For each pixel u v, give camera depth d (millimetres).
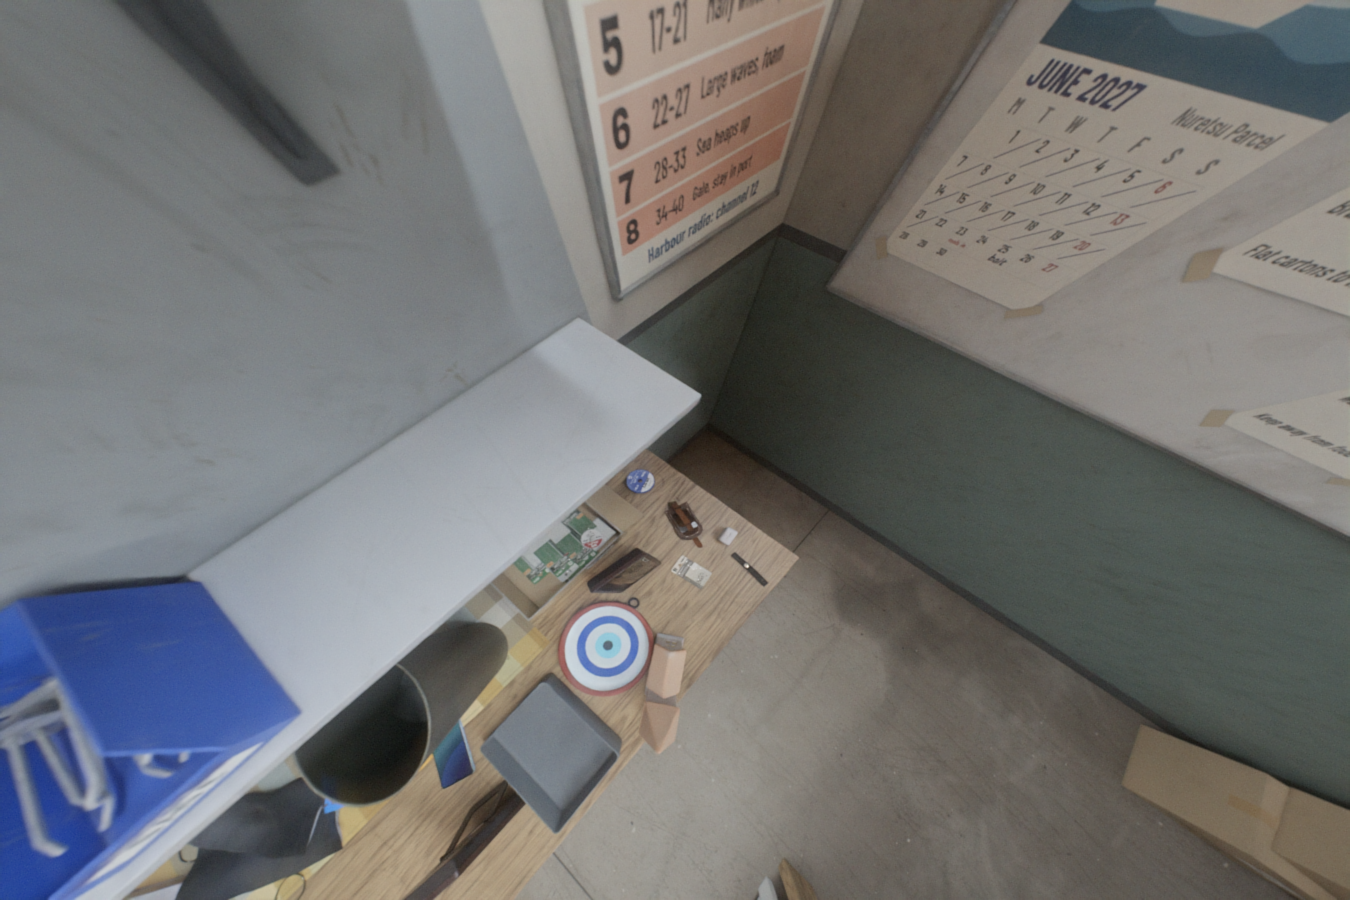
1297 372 399
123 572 253
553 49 219
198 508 258
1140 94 322
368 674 261
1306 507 496
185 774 234
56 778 229
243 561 295
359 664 263
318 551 298
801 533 1668
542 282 336
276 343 219
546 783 653
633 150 305
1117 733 1346
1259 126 300
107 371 176
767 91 369
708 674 1426
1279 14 262
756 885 1172
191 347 192
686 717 1366
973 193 449
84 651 205
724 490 1758
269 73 148
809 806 1256
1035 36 333
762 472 1799
